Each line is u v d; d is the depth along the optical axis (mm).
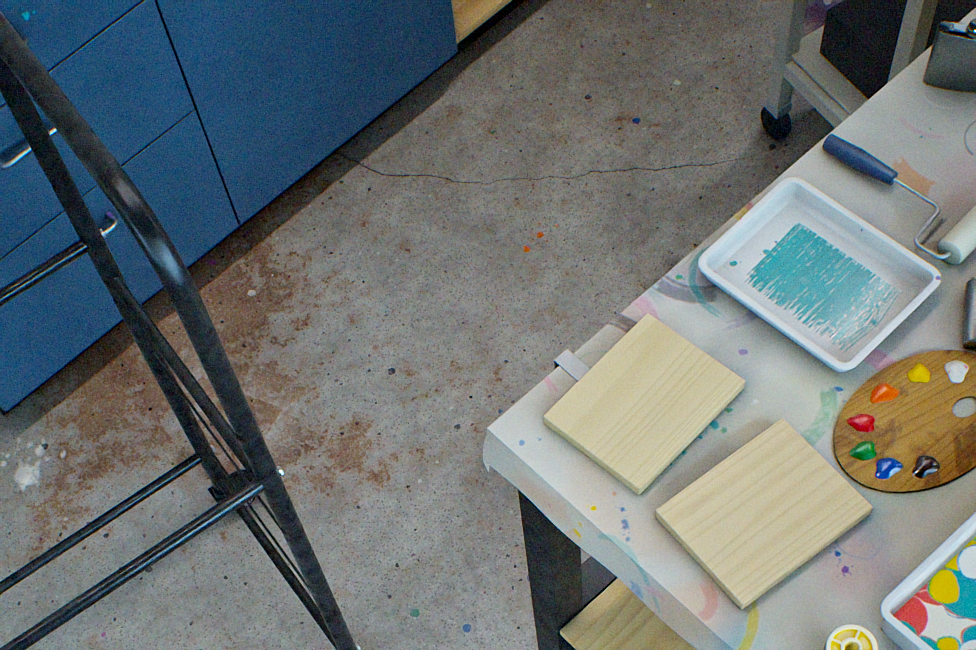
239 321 2818
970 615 1555
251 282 2851
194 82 2443
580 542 1759
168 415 2755
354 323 2780
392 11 2663
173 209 2621
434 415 2674
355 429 2686
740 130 2834
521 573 2524
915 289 1757
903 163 1836
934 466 1658
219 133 2569
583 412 1737
